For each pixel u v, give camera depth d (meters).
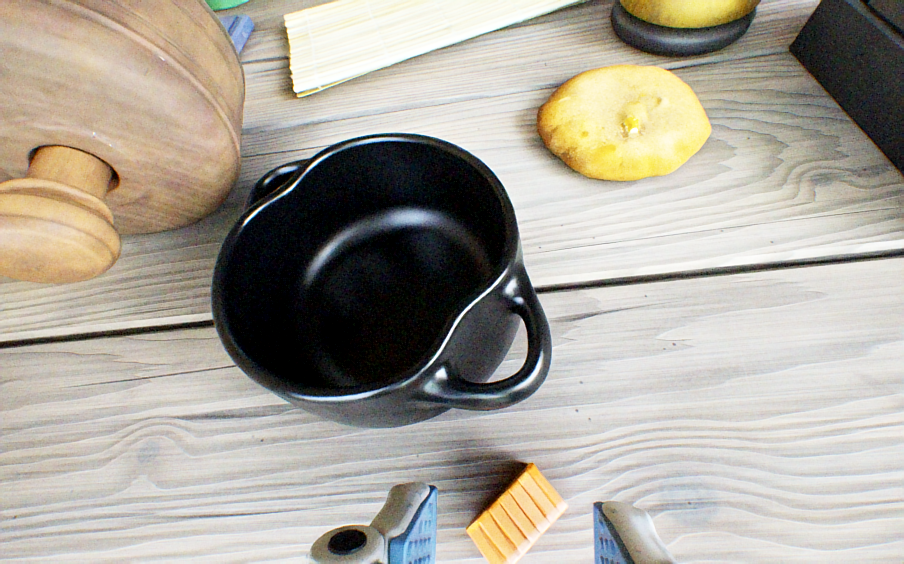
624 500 0.116
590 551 0.111
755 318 0.138
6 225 0.110
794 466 0.114
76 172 0.136
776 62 0.205
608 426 0.127
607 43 0.235
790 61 0.204
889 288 0.137
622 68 0.201
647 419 0.126
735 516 0.110
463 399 0.090
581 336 0.143
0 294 0.196
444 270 0.158
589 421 0.128
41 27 0.114
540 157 0.193
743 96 0.195
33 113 0.126
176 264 0.190
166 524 0.130
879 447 0.114
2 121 0.125
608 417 0.128
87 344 0.173
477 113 0.217
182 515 0.131
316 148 0.221
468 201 0.150
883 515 0.106
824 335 0.132
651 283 0.150
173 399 0.153
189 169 0.162
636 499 0.115
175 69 0.142
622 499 0.116
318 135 0.227
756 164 0.172
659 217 0.165
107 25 0.126
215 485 0.134
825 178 0.163
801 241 0.150
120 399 0.156
